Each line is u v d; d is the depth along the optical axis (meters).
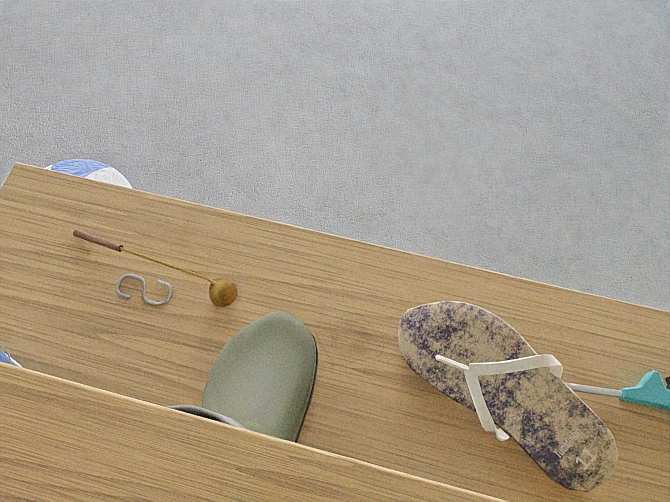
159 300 0.740
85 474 0.282
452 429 0.671
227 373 0.648
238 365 0.651
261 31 2.088
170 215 0.788
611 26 2.065
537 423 0.650
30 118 1.957
